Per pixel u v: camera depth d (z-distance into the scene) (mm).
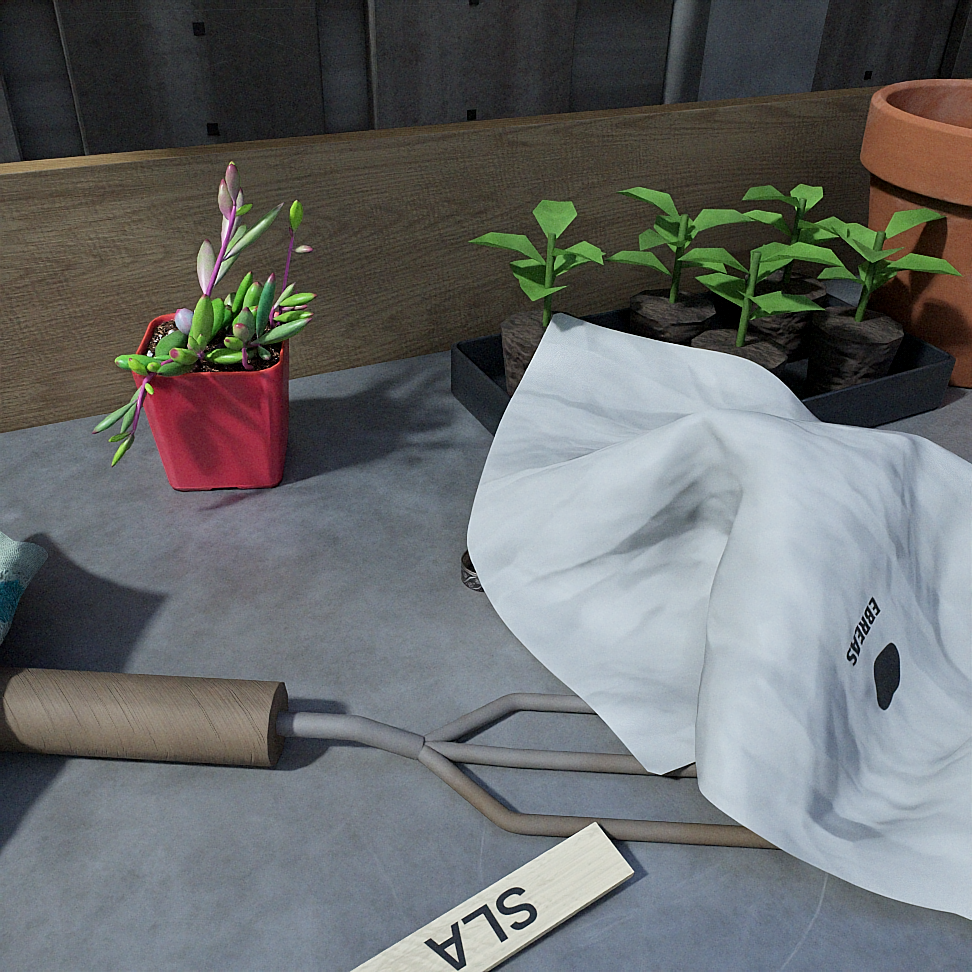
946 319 505
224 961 247
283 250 502
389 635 352
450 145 511
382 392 509
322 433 472
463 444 467
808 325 532
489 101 597
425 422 484
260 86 534
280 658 341
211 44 512
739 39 623
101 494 424
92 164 441
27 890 263
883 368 489
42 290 460
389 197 512
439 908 261
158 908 259
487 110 600
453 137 510
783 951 253
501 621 360
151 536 399
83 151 527
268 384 396
